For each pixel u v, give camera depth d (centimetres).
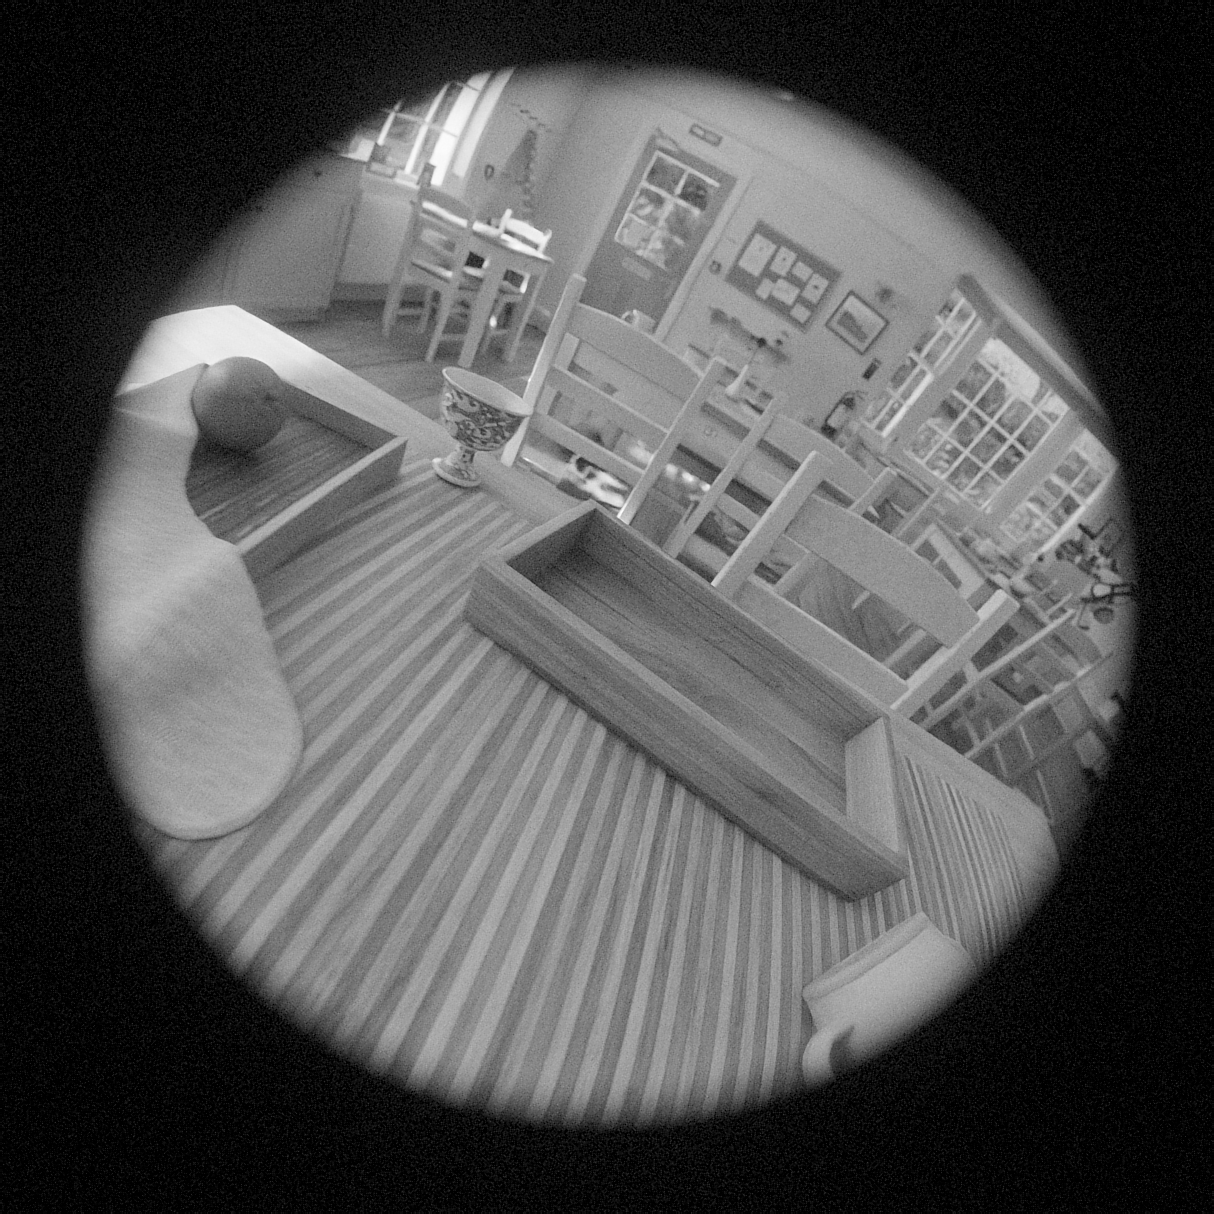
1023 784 237.0
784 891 25.7
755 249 382.1
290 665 21.7
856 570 61.7
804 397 432.9
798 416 181.7
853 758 35.3
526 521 41.5
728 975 20.6
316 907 15.4
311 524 27.2
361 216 237.0
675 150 355.0
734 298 408.0
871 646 266.4
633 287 426.7
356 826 18.2
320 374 43.9
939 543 244.6
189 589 18.2
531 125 320.0
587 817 23.7
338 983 14.0
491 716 25.4
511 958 17.3
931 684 64.2
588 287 436.3
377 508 33.2
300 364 43.5
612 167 377.8
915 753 45.2
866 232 351.6
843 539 60.5
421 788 20.7
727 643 38.4
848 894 26.1
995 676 191.9
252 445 27.7
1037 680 178.2
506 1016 15.7
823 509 59.6
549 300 451.3
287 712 19.7
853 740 37.0
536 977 17.2
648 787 26.8
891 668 229.8
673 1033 17.6
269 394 26.4
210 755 16.8
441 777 21.6
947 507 298.4
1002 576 230.0
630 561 38.8
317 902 15.5
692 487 311.0
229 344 40.1
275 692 20.0
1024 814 47.7
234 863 14.9
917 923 18.6
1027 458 435.6
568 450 131.3
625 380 146.6
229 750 17.4
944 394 430.4
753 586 65.7
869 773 32.2
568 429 109.9
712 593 37.1
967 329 395.2
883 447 399.0
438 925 17.0
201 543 21.7
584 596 35.5
